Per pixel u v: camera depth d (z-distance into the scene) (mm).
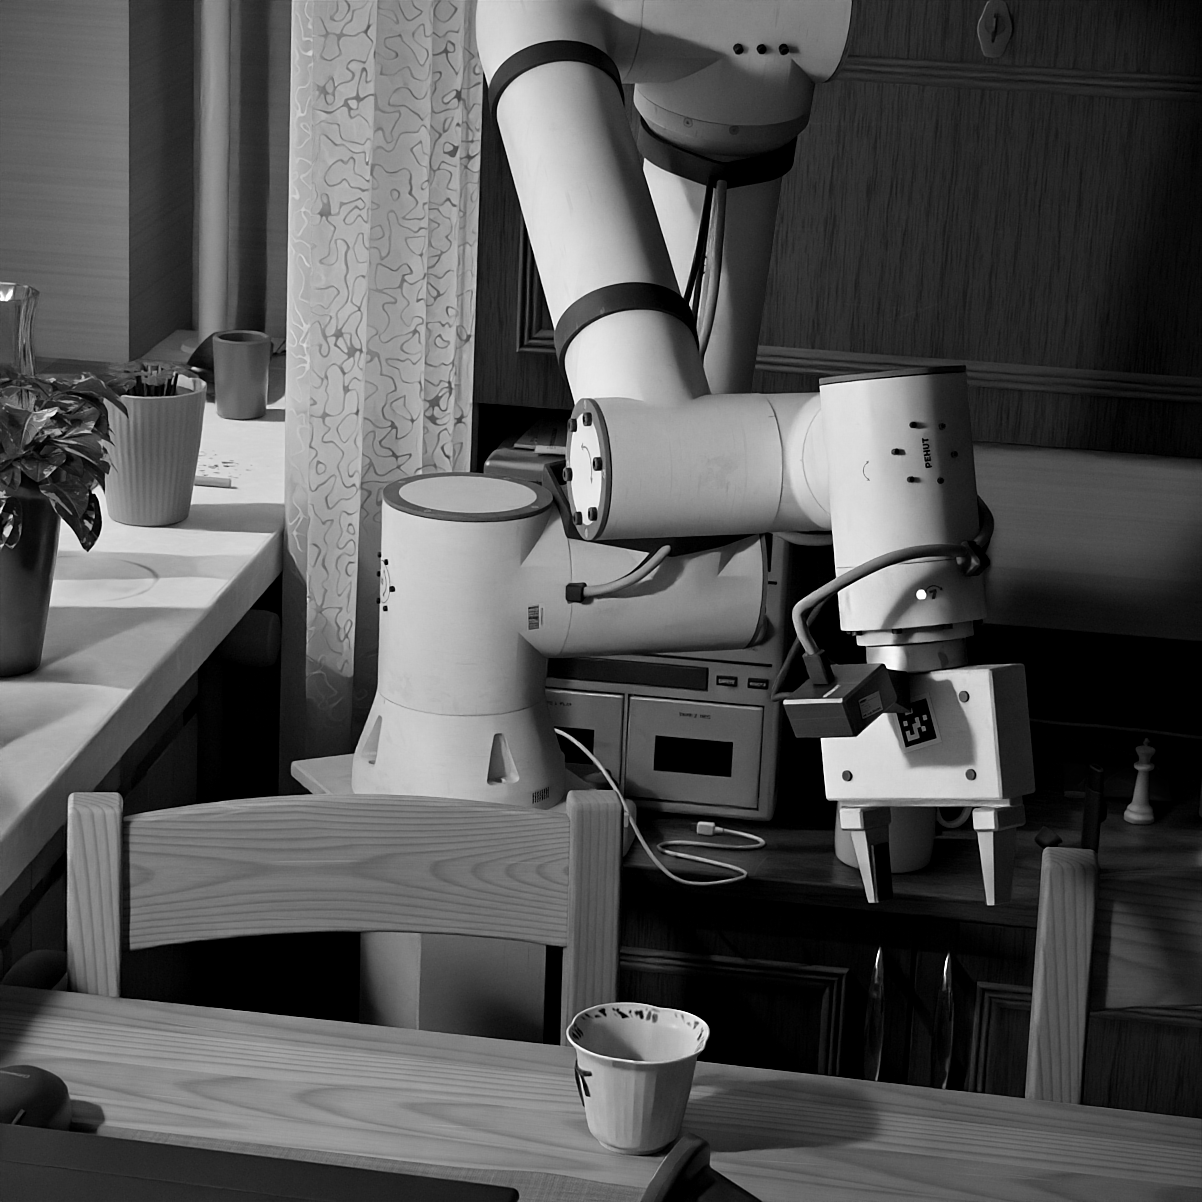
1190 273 2871
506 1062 1960
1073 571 3322
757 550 2396
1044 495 3305
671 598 2381
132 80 3120
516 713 2380
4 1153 1664
